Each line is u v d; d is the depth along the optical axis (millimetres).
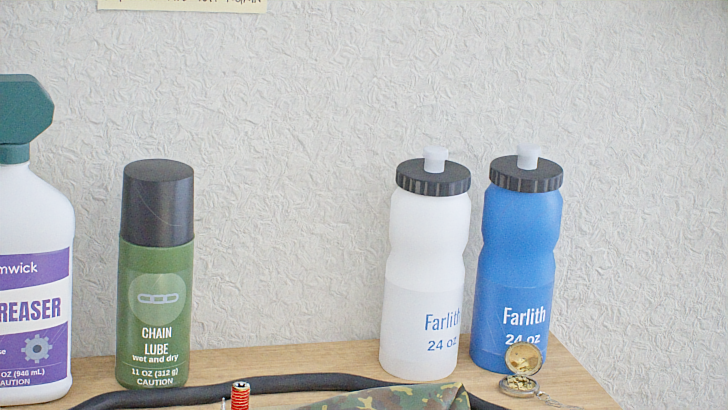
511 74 1815
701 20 1854
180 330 1709
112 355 1789
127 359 1713
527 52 1812
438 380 1787
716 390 2012
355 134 1789
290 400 1726
